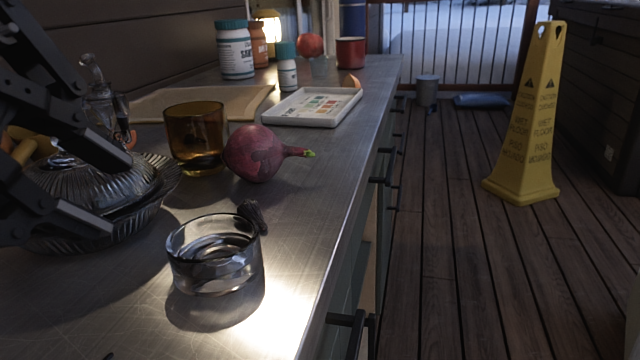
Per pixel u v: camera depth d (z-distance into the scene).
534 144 2.130
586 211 2.119
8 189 0.184
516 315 1.489
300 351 0.267
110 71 0.889
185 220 0.428
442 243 1.923
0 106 0.188
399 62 1.236
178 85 1.083
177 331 0.286
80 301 0.320
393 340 1.412
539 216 2.097
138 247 0.385
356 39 1.126
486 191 2.375
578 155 2.783
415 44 5.119
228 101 0.875
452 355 1.343
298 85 1.008
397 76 1.090
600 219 2.043
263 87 0.987
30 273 0.357
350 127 0.685
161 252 0.376
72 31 0.787
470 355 1.339
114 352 0.272
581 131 2.777
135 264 0.361
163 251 0.377
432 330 1.444
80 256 0.377
